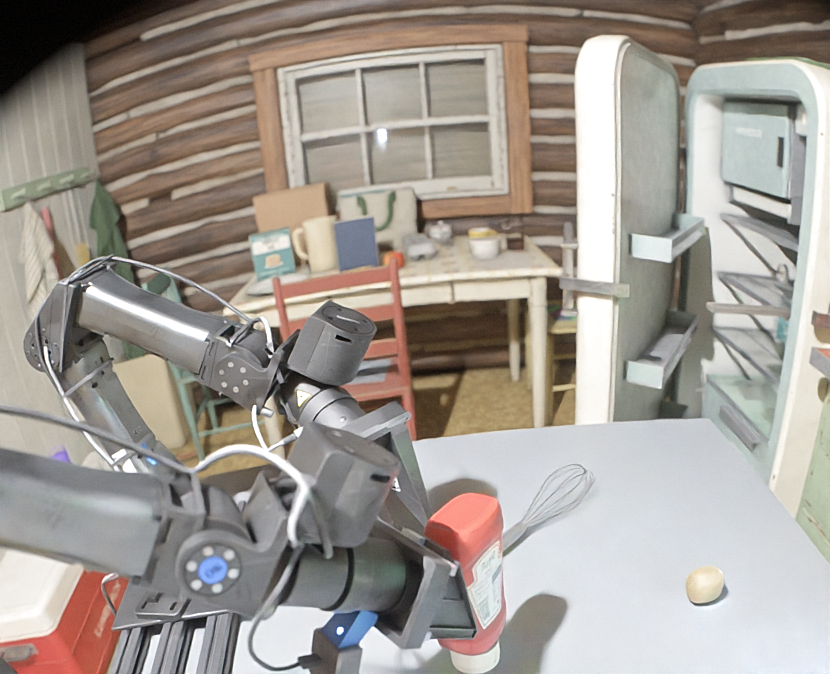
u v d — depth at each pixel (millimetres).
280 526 377
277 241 2098
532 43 1931
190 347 553
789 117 944
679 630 742
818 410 1214
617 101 845
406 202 2250
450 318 2942
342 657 491
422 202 2442
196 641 767
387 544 489
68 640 1541
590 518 906
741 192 1311
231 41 1724
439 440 1090
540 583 811
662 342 1544
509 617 770
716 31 1697
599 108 857
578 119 894
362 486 399
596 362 1246
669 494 945
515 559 847
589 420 1349
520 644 739
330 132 2180
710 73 1037
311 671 524
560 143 2322
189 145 2058
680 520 897
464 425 2699
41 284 1660
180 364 569
